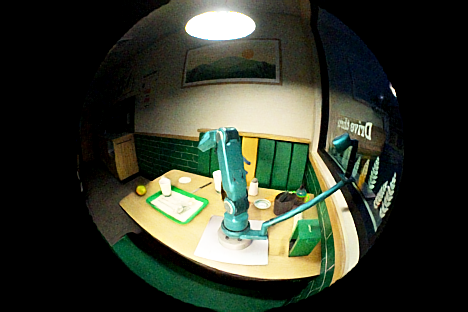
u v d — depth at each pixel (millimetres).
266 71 1319
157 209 632
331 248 321
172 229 539
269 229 605
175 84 1664
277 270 351
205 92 1572
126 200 631
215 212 723
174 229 543
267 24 1118
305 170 1412
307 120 1330
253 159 1464
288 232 572
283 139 1345
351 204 391
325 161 915
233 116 1549
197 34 553
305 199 845
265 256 427
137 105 2005
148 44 1534
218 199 847
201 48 1431
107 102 2625
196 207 741
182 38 1453
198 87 1581
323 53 906
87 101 1429
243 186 454
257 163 1459
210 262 393
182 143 1829
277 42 1177
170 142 1895
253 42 1252
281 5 739
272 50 1226
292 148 1375
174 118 1788
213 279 734
